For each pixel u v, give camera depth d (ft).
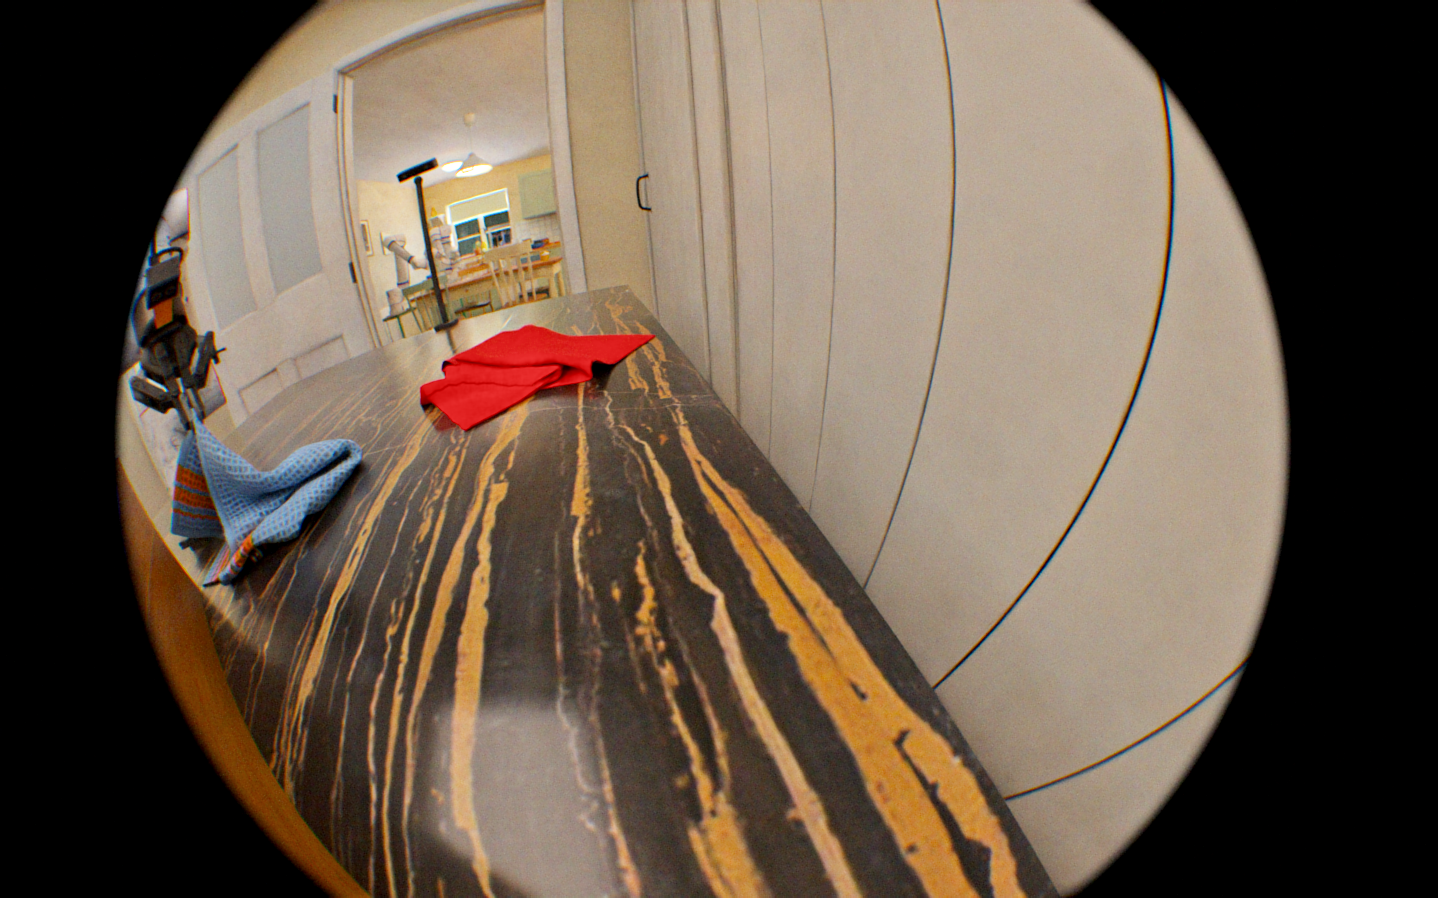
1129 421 0.281
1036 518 0.471
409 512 0.691
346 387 1.726
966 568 0.654
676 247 2.843
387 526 0.649
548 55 2.537
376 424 1.138
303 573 0.495
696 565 0.569
